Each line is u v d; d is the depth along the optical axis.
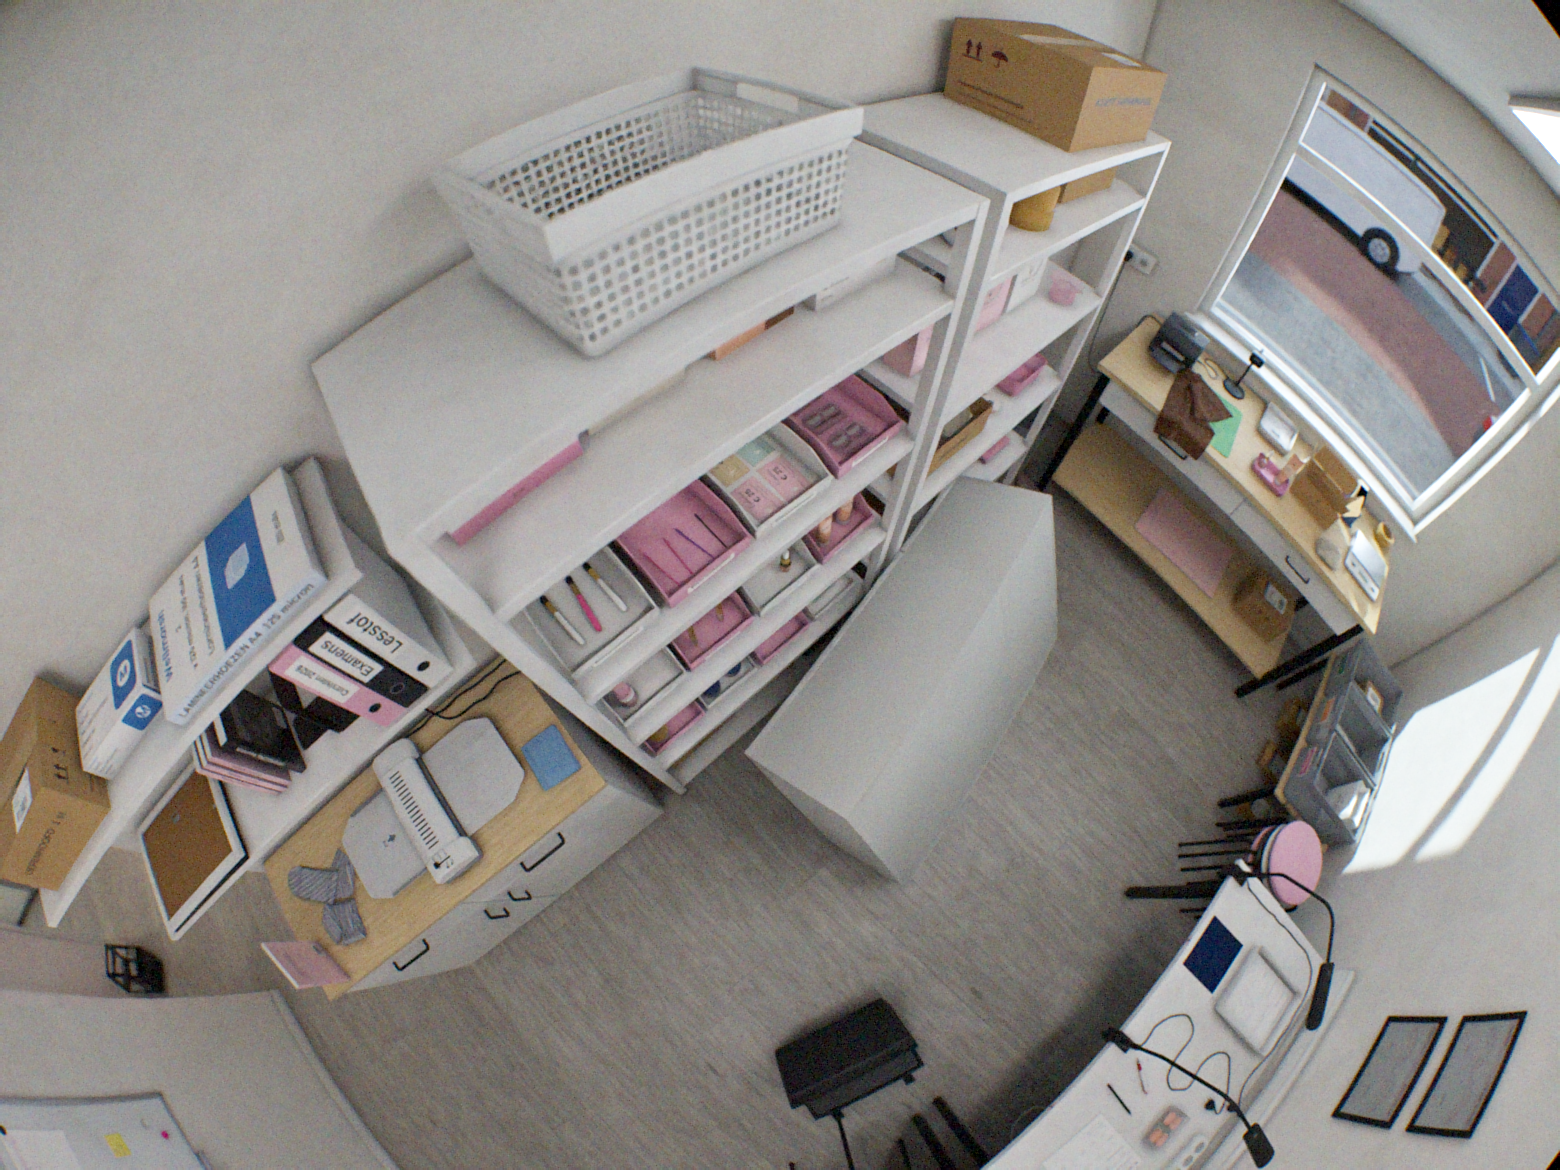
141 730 0.500
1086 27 1.005
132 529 0.500
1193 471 1.839
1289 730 2.076
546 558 0.678
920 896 1.960
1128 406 1.922
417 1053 1.638
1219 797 2.033
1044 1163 0.949
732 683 1.785
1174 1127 0.921
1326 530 1.575
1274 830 1.504
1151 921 1.839
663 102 0.624
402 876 1.133
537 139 0.554
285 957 0.901
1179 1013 1.102
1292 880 1.010
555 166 0.601
